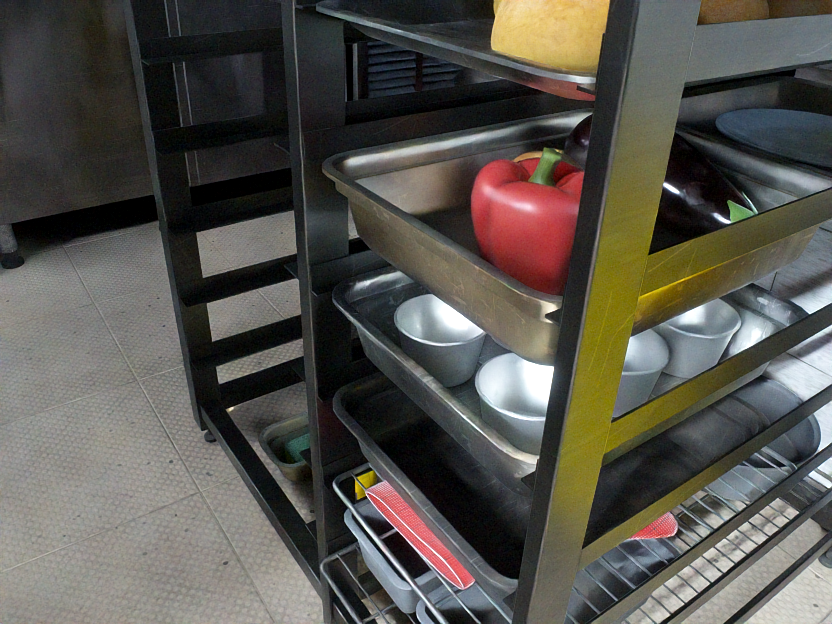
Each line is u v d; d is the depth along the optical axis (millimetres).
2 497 1030
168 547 964
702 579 940
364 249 617
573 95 323
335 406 617
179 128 881
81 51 1451
